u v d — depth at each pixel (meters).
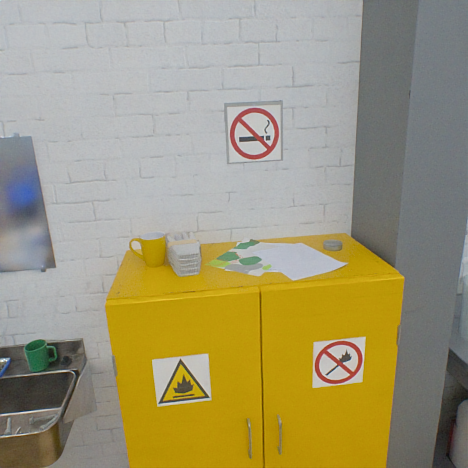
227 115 1.388
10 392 1.477
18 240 1.428
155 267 1.303
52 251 1.455
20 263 1.454
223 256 1.372
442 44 1.066
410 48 1.079
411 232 1.223
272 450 1.280
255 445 1.266
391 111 1.202
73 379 1.436
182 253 1.202
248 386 1.195
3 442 1.195
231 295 1.098
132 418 1.180
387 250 1.292
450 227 1.234
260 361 1.174
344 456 1.325
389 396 1.271
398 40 1.135
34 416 1.475
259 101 1.387
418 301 1.302
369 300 1.156
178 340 1.120
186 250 1.227
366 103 1.362
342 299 1.144
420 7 1.032
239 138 1.416
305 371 1.204
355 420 1.284
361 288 1.140
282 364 1.186
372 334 1.192
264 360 1.174
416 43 1.058
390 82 1.195
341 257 1.313
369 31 1.302
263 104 1.392
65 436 1.336
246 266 1.271
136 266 1.320
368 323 1.179
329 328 1.168
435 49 1.068
